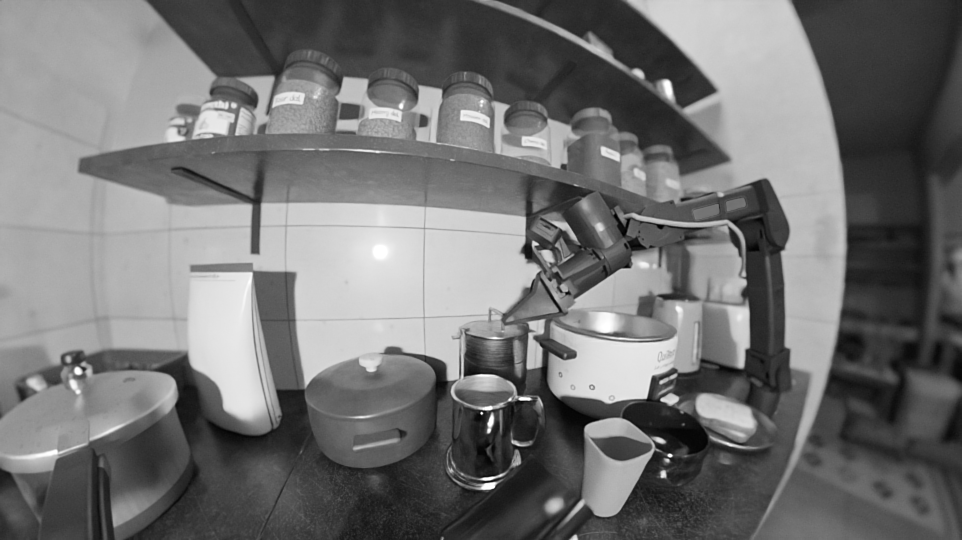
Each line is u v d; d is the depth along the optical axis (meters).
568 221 0.302
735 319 0.471
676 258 0.818
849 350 0.847
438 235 0.486
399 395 0.275
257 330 0.262
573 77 0.392
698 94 0.596
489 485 0.228
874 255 1.115
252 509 0.142
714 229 0.513
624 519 0.173
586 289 0.291
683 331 0.456
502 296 0.550
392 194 0.377
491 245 0.530
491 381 0.306
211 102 0.167
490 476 0.233
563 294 0.248
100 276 0.196
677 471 0.175
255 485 0.171
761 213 0.244
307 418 0.317
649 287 0.757
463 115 0.292
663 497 0.189
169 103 0.229
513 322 0.286
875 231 1.080
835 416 0.689
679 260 0.829
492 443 0.232
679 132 0.506
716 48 0.513
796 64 0.301
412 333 0.484
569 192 0.353
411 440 0.270
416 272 0.476
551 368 0.425
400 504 0.198
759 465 0.185
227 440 0.218
